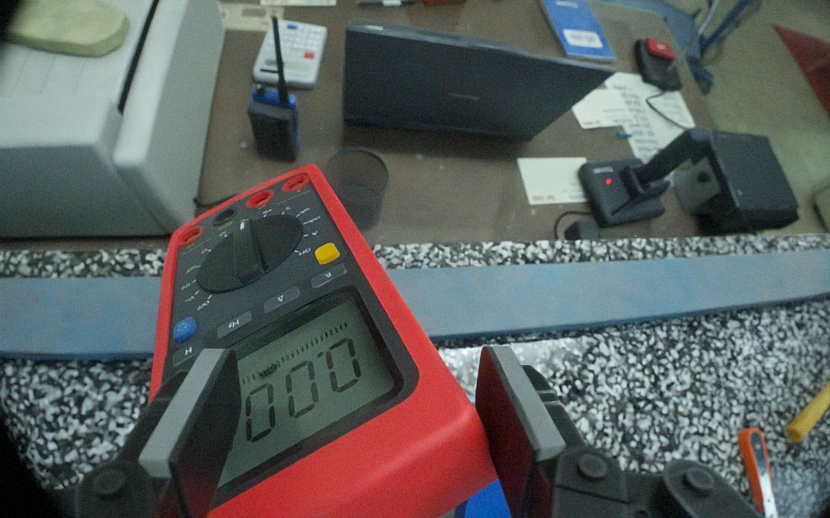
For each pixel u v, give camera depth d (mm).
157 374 126
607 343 408
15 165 343
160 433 68
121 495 54
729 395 415
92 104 348
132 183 406
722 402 410
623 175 714
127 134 381
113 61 402
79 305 286
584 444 81
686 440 384
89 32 385
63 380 285
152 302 301
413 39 451
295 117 549
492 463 103
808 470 399
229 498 86
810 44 3018
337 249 156
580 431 365
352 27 434
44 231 466
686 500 62
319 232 166
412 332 111
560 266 398
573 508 61
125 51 410
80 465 265
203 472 75
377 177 589
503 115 643
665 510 65
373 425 91
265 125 538
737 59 2524
